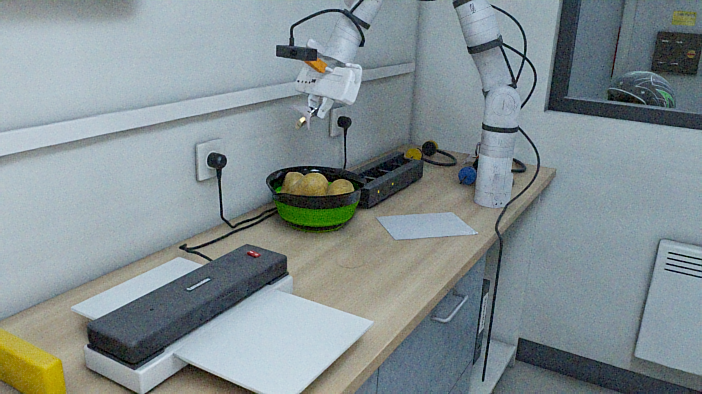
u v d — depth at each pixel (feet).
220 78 4.408
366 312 3.489
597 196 6.750
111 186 3.732
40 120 3.223
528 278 7.431
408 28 7.047
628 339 6.992
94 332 2.705
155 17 3.770
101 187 3.666
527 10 6.606
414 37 7.243
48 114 3.258
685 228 6.367
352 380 2.865
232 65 4.494
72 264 3.588
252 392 2.743
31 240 3.316
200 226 4.537
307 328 3.024
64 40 3.253
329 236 4.567
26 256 3.308
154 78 3.863
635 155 6.433
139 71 3.746
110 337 2.655
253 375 2.631
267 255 3.526
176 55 3.988
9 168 3.122
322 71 4.431
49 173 3.335
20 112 3.114
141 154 3.894
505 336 7.555
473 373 6.931
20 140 3.084
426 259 4.236
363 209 5.178
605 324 7.086
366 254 4.276
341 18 4.454
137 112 3.723
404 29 6.958
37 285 3.404
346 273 3.970
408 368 3.761
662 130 6.234
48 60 3.194
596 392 7.184
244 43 4.563
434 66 7.328
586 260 7.004
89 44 3.395
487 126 5.157
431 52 7.300
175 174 4.199
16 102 3.084
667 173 6.318
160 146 4.025
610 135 6.510
